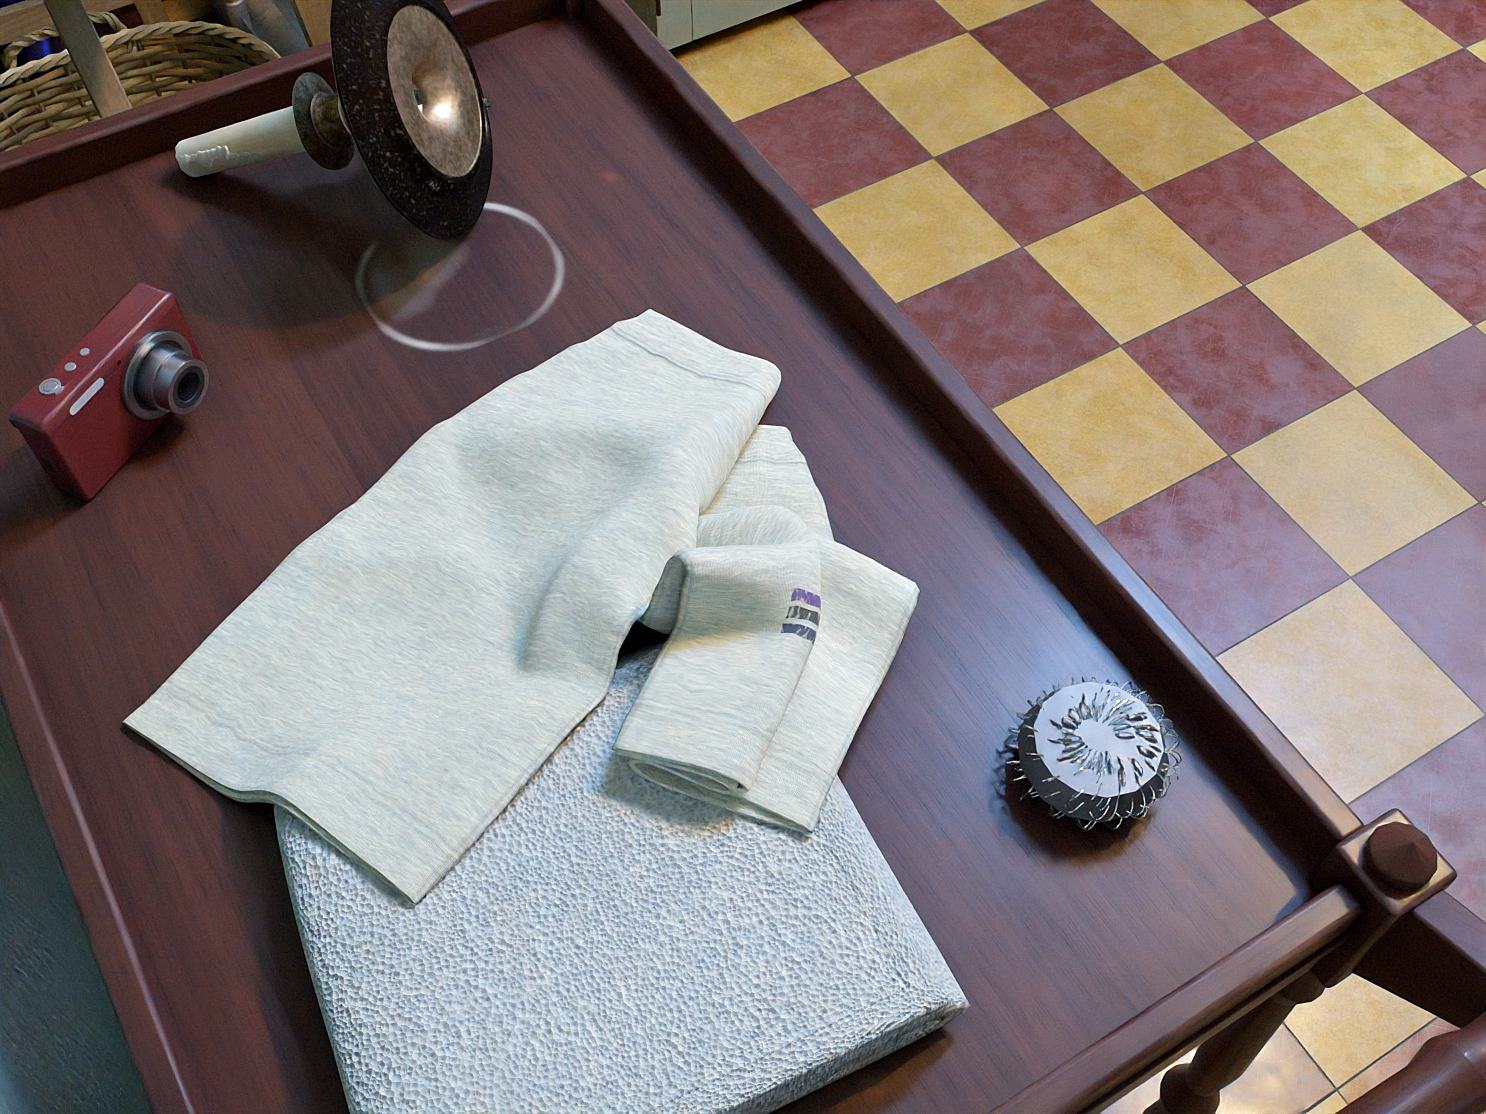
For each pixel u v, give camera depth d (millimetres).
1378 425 1729
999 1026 560
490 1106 507
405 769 579
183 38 1742
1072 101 2050
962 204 1932
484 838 566
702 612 599
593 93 863
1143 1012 541
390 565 664
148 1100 520
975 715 635
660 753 563
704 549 589
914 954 539
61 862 569
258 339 752
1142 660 651
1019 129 2015
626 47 867
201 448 713
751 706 572
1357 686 1532
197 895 586
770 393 718
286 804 570
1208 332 1809
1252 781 617
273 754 609
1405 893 556
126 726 628
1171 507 1659
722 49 2106
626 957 540
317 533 678
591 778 581
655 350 744
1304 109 2044
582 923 548
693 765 559
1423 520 1652
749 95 2050
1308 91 2066
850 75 2076
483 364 744
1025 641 656
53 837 574
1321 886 586
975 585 673
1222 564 1616
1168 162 1981
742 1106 515
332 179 820
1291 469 1691
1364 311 1831
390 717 605
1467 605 1589
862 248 1884
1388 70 2094
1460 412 1741
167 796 610
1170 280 1857
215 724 624
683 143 839
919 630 659
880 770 620
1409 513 1657
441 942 541
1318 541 1634
